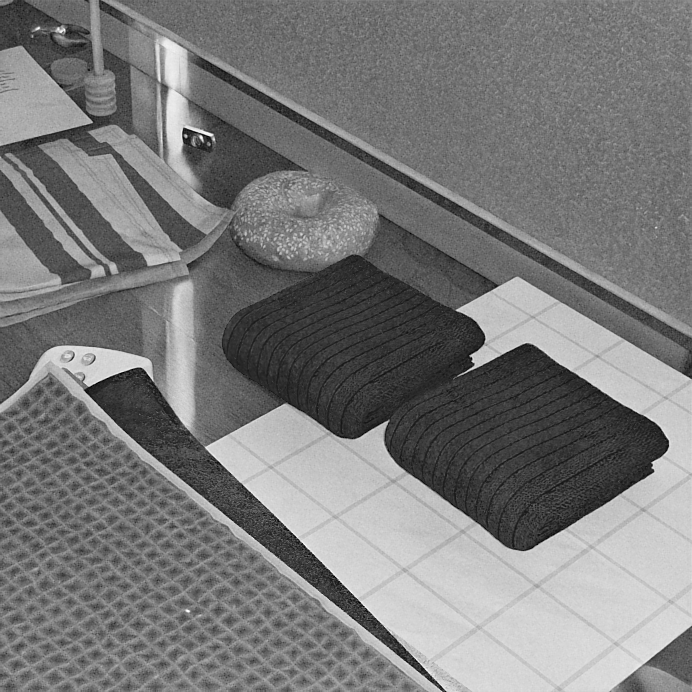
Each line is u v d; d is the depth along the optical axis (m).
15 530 0.746
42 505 0.760
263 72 2.456
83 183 0.989
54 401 0.811
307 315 0.843
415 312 0.854
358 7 2.235
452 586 0.741
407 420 0.784
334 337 0.824
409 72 2.210
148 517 0.756
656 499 0.793
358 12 2.239
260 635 0.700
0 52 1.137
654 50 1.878
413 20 2.162
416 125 2.243
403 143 2.279
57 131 1.054
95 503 0.762
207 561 0.735
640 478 0.797
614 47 1.921
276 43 2.404
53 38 1.147
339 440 0.819
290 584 0.725
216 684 0.678
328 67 2.336
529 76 2.044
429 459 0.770
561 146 2.051
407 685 0.681
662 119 1.911
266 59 2.438
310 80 2.379
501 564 0.753
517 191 2.145
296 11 2.339
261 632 0.702
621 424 0.786
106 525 0.751
